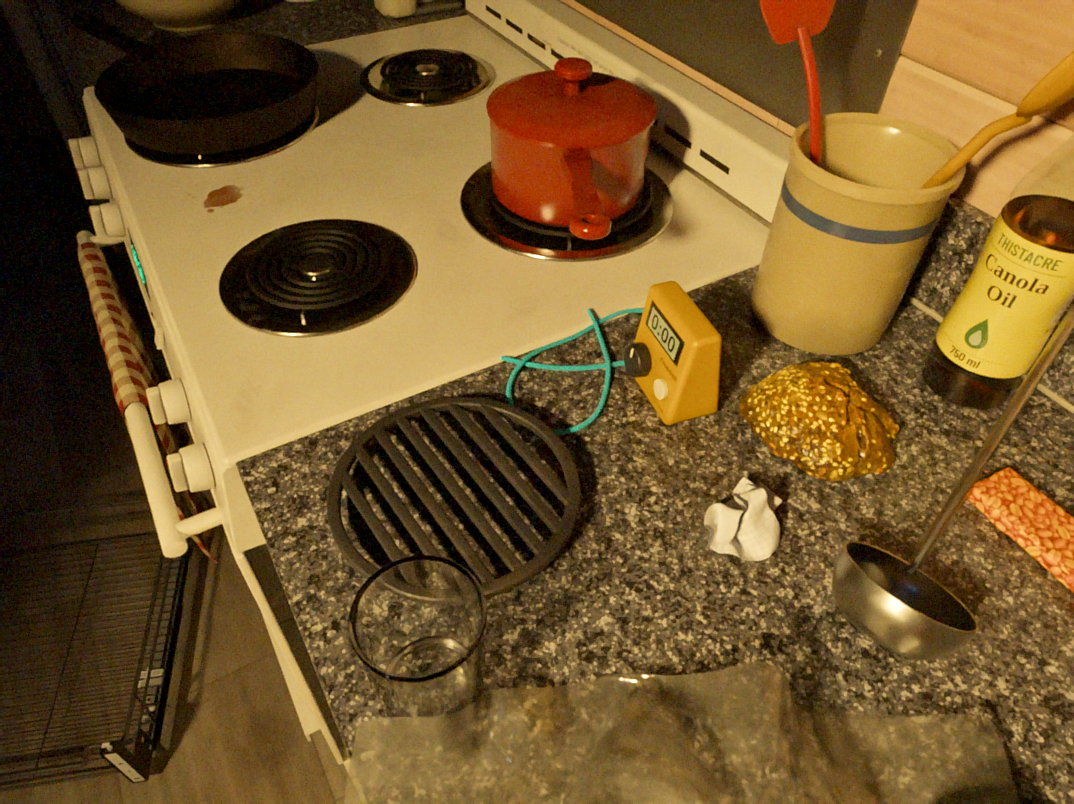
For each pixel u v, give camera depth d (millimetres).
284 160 886
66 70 1796
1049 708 446
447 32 1167
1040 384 632
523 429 593
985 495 537
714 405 598
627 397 622
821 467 551
